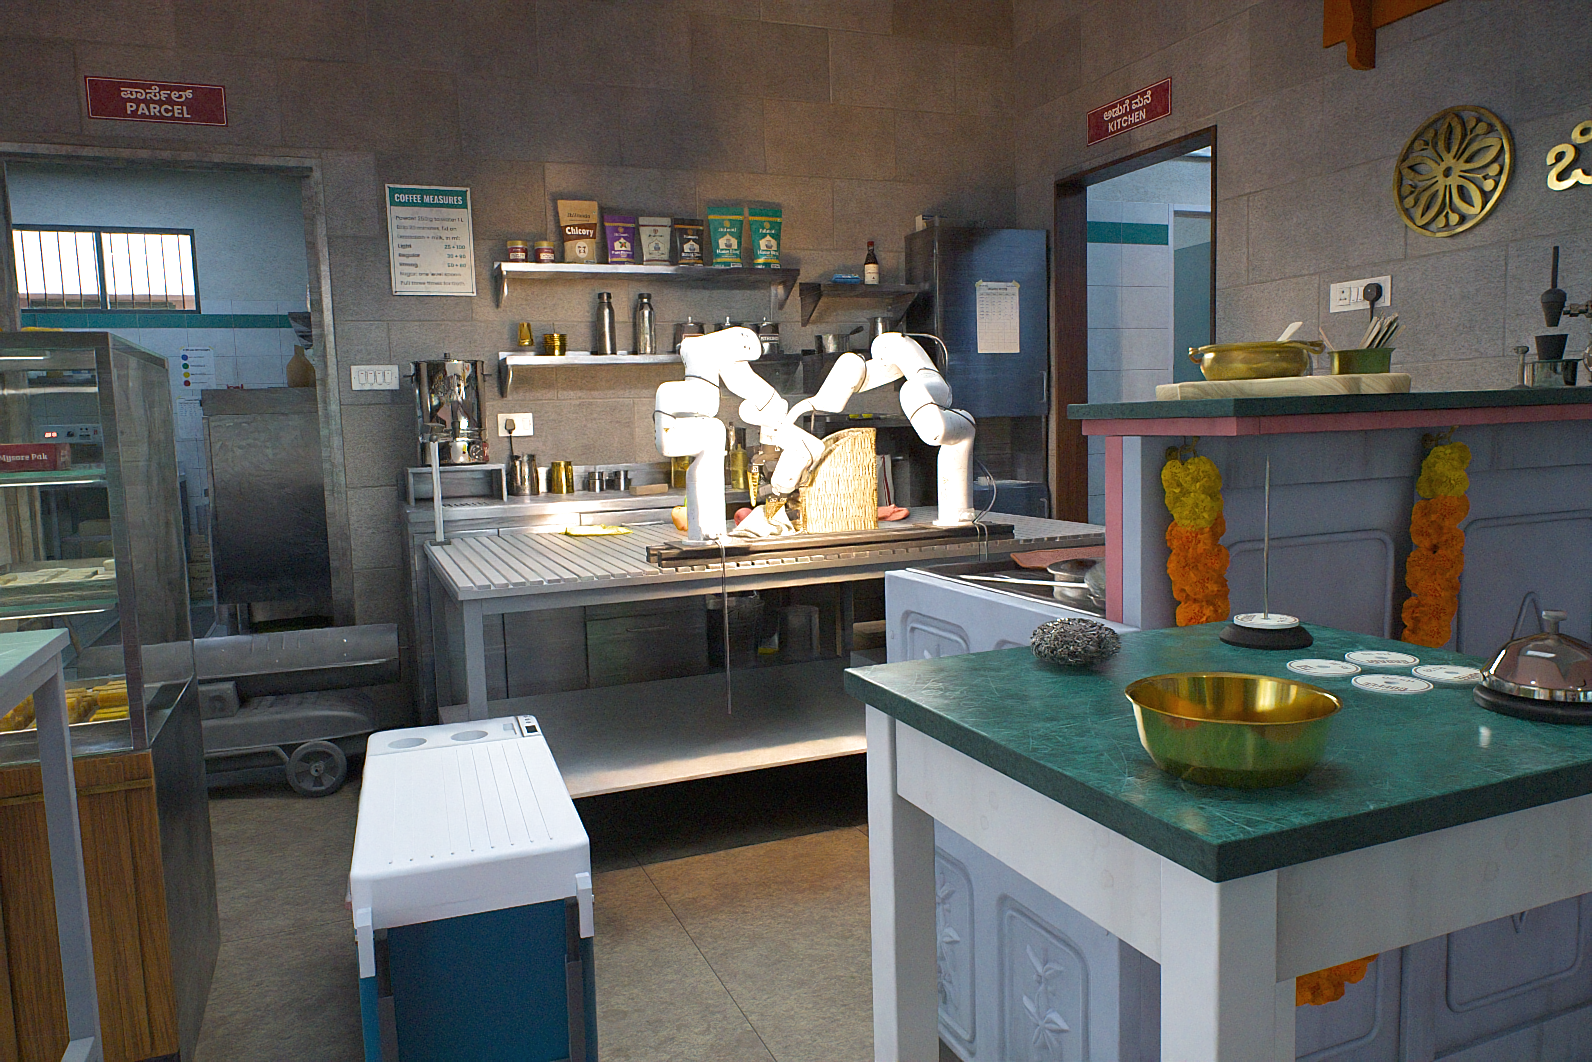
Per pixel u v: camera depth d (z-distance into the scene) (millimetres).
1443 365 3135
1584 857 633
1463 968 1707
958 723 713
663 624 3929
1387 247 3274
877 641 4468
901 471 4918
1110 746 651
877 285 4538
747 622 4168
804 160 4622
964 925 1814
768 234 4457
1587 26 2719
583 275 4203
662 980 2215
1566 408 1429
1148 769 608
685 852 2869
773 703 3442
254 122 3845
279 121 3874
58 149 3636
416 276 4069
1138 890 583
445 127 4080
